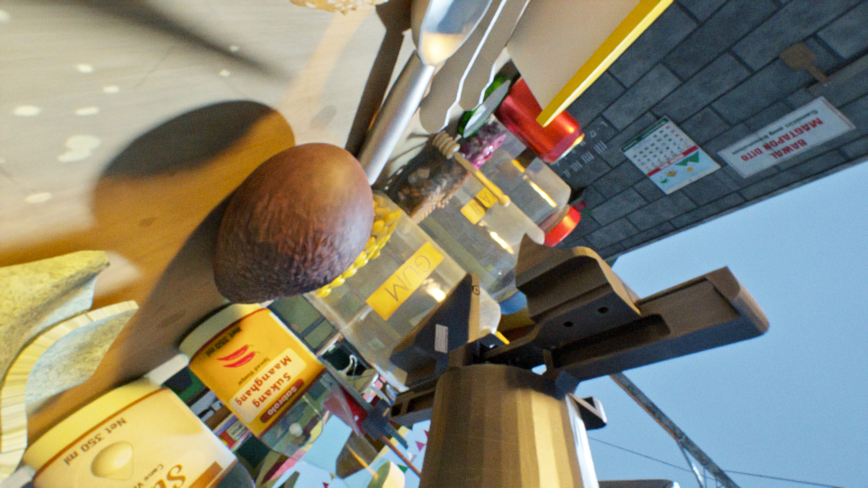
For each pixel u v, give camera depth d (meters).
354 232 0.113
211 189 0.109
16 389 0.079
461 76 0.165
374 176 0.184
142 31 0.060
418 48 0.113
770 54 1.346
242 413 0.185
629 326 0.085
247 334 0.196
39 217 0.072
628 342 0.085
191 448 0.171
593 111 1.911
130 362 0.163
